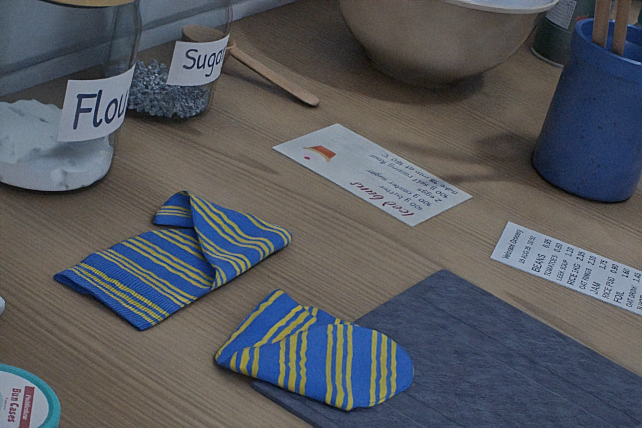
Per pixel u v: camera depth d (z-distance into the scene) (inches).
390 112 55.28
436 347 41.41
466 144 54.45
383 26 55.53
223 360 38.23
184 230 43.71
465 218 49.17
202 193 46.18
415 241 46.89
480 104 58.17
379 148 52.16
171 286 40.83
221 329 39.81
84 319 38.61
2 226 41.58
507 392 40.28
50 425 31.00
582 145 51.87
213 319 40.14
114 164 46.41
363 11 55.85
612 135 51.42
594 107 51.20
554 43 63.80
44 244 41.31
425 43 55.29
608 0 49.72
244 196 46.69
